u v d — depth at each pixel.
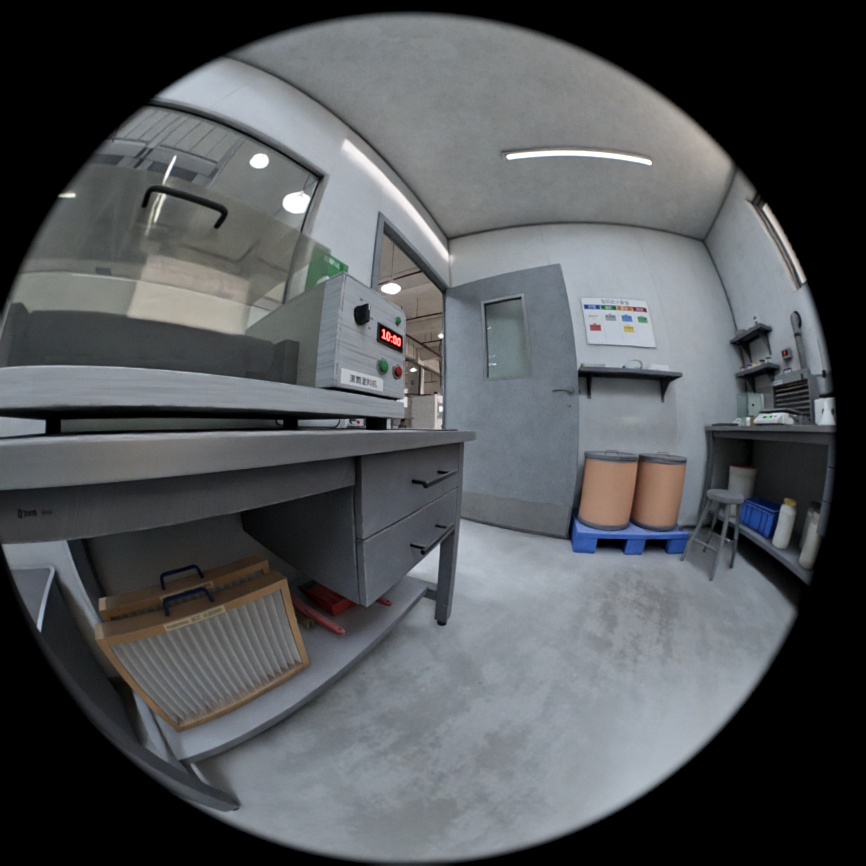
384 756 0.237
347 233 0.934
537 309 1.530
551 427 1.533
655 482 1.031
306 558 0.445
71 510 0.053
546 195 1.206
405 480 0.470
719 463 0.917
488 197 1.407
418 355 11.785
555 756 0.153
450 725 0.339
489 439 1.839
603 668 0.393
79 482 0.054
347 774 0.166
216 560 0.547
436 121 0.670
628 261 1.229
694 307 0.933
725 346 0.785
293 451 0.224
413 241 1.486
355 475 0.366
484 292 1.791
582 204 1.150
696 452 1.072
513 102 0.379
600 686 0.328
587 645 0.527
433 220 1.784
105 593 0.185
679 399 1.157
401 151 0.973
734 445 0.806
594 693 0.312
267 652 0.335
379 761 0.220
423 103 0.510
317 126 0.523
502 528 1.765
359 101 0.467
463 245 2.013
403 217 1.347
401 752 0.253
